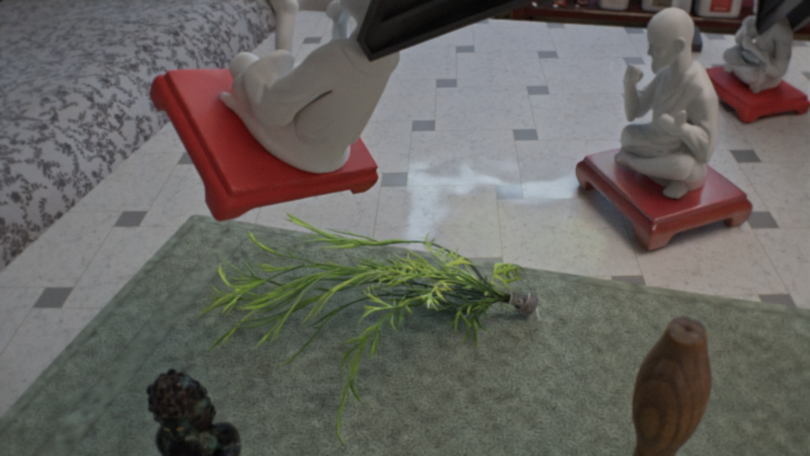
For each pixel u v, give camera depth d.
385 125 0.686
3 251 0.770
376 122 0.692
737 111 0.664
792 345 0.416
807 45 0.816
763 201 0.551
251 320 0.438
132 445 0.379
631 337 0.430
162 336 0.450
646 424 0.233
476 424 0.382
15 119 0.864
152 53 1.059
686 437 0.233
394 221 0.551
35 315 0.478
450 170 0.611
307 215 0.564
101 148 0.919
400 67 0.802
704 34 0.853
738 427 0.369
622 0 1.287
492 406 0.392
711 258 0.495
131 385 0.416
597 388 0.398
